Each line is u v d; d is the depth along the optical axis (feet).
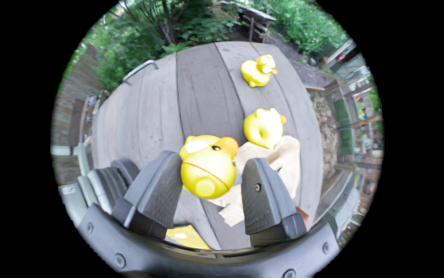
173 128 0.665
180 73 0.710
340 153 1.394
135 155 0.656
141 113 0.686
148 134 0.667
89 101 1.649
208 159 0.173
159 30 2.636
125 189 0.418
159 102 0.688
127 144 0.666
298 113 0.658
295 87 0.682
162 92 0.696
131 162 0.621
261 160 0.177
